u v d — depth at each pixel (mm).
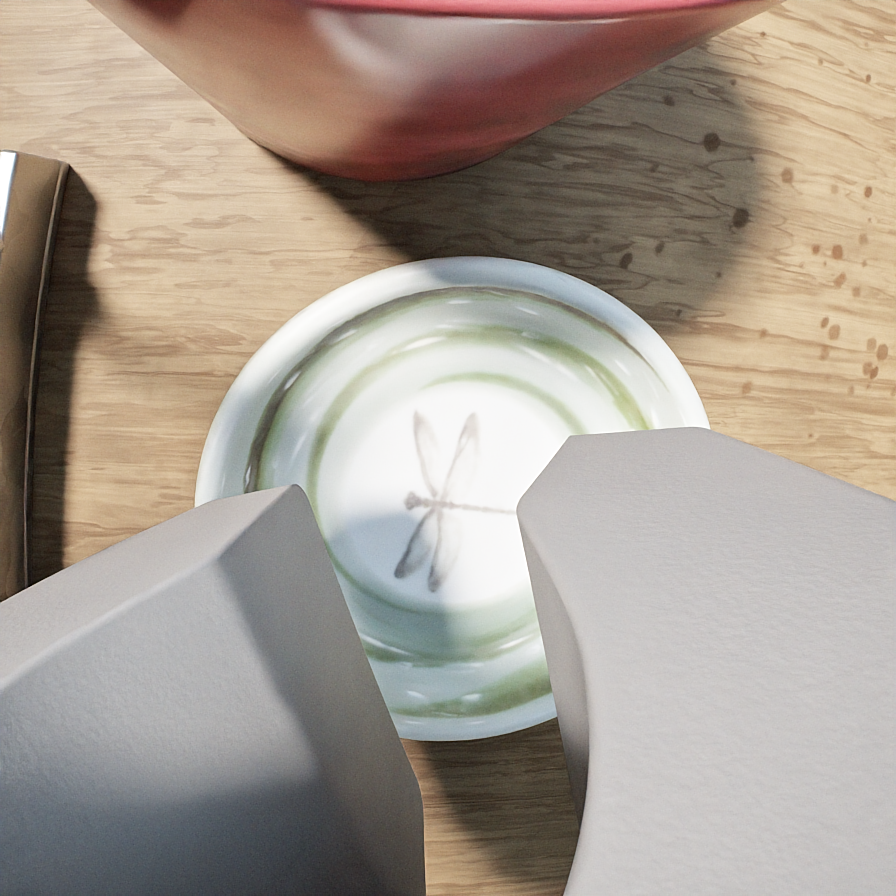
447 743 158
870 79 124
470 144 74
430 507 129
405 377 120
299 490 77
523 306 111
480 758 161
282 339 101
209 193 115
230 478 109
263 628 57
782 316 138
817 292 137
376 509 128
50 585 51
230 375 125
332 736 67
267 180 116
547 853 178
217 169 114
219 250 118
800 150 127
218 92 57
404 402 122
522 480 130
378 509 128
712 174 126
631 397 121
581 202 125
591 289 106
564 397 125
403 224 122
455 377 122
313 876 58
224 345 123
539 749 163
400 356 118
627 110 121
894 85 125
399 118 53
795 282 136
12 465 113
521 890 182
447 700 133
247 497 73
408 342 116
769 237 132
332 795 63
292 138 75
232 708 52
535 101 51
